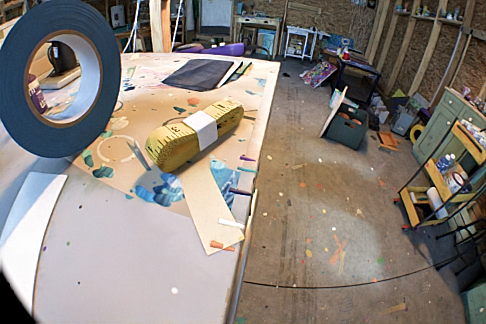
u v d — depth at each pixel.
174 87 0.223
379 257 0.703
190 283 0.059
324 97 2.347
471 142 0.469
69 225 0.054
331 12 3.327
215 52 0.411
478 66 0.879
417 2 1.718
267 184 1.105
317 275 0.650
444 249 0.633
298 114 1.872
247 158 0.136
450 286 0.388
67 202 0.065
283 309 0.506
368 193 1.098
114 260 0.054
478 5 0.648
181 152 0.118
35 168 0.066
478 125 0.686
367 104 2.197
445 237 0.709
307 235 0.839
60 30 0.056
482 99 0.837
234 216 0.096
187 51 0.394
